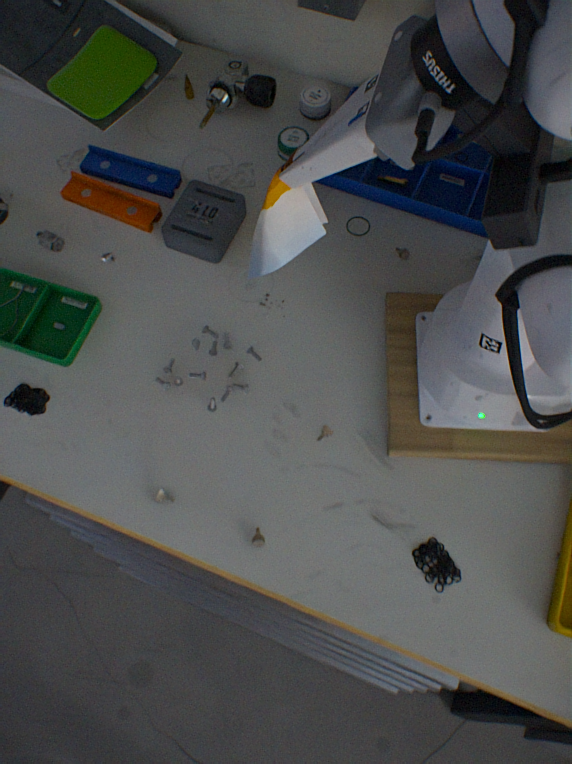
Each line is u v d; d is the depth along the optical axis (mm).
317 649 934
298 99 879
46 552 1535
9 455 666
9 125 864
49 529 1558
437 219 779
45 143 849
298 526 631
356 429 673
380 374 700
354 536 626
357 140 410
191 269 762
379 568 613
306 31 843
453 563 611
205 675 1418
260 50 897
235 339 721
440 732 1366
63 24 883
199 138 850
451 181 809
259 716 1382
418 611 596
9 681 1417
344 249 771
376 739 1361
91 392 695
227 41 906
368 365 705
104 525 732
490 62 323
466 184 807
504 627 590
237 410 684
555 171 391
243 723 1377
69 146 847
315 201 553
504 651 581
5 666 1430
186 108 874
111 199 793
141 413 684
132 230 787
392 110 363
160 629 1459
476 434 651
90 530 739
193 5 877
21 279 749
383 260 764
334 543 624
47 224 792
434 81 357
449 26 325
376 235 780
